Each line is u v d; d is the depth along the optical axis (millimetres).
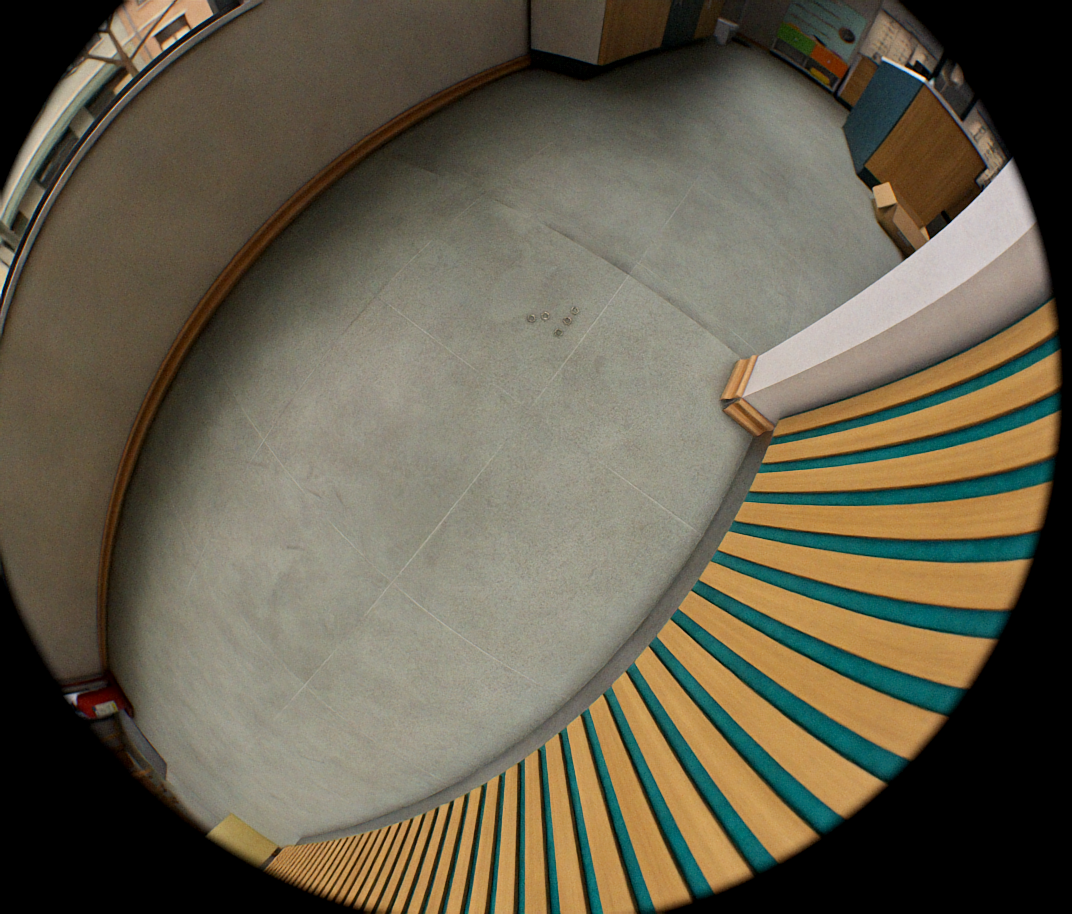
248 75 319
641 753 186
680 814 73
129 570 423
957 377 103
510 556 492
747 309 607
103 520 402
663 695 246
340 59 465
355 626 452
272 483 525
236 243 606
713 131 815
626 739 223
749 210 696
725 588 313
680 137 787
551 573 482
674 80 948
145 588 416
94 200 173
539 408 558
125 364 428
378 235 675
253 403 571
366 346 598
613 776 170
